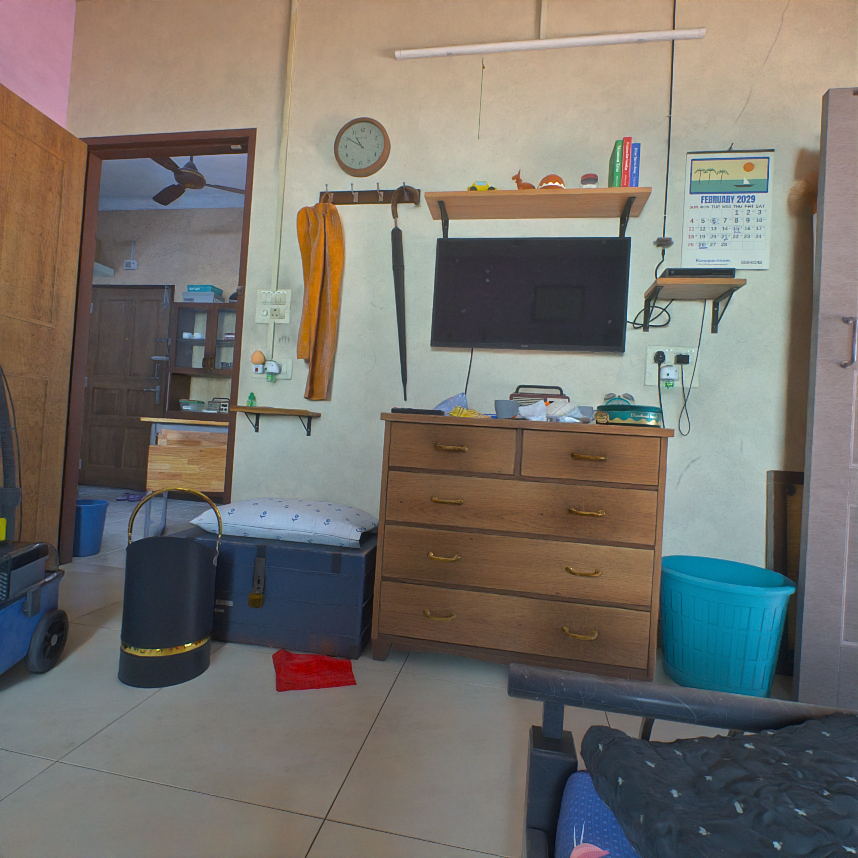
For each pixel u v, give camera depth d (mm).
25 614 1288
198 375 4628
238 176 4361
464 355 2006
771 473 1763
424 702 1368
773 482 1753
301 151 2155
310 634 1609
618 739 390
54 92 2308
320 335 2107
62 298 2265
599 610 1476
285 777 1040
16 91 2138
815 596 1428
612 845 344
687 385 1848
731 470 1821
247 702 1312
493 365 1985
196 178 3577
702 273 1670
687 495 1846
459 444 1563
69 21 2358
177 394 4624
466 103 2032
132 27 2324
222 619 1656
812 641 1426
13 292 2036
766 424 1805
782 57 1826
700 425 1844
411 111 2072
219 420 4410
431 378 2028
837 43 1794
